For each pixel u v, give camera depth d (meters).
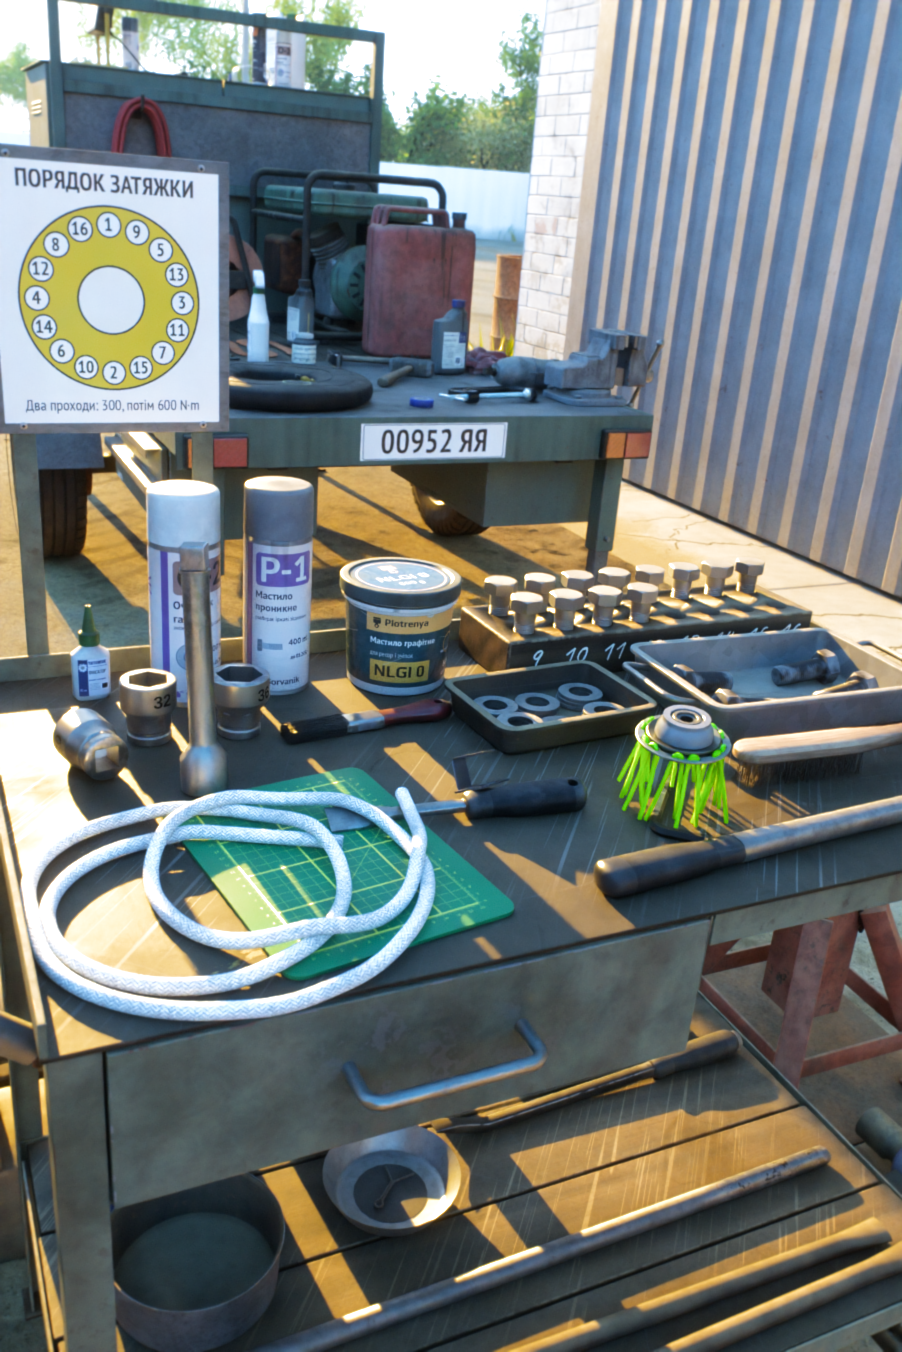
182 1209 1.224
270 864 0.836
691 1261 1.224
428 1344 1.114
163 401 1.069
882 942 1.753
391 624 1.105
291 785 0.949
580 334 6.015
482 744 1.054
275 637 1.099
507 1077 0.744
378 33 4.429
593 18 5.833
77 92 4.090
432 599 1.098
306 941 0.736
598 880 0.835
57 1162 0.677
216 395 1.087
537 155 6.455
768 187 4.670
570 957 0.786
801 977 1.698
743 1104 1.447
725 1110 1.435
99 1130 0.681
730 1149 1.375
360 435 2.827
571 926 0.798
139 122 4.219
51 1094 0.657
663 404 5.429
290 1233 1.219
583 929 0.796
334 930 0.743
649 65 5.296
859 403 4.343
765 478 4.831
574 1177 1.324
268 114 4.390
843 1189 1.331
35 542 1.071
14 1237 1.423
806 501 4.650
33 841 0.848
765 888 0.862
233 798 0.886
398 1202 1.254
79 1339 0.736
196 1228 1.215
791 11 4.461
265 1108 0.724
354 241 4.734
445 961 0.751
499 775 1.000
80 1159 0.683
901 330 4.106
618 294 5.699
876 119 4.137
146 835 0.846
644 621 1.256
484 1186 1.297
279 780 0.962
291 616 1.096
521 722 1.071
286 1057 0.715
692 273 5.162
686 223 5.138
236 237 4.027
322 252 4.075
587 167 5.836
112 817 0.867
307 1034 0.715
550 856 0.882
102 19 4.215
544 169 6.400
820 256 4.449
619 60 5.501
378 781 0.973
